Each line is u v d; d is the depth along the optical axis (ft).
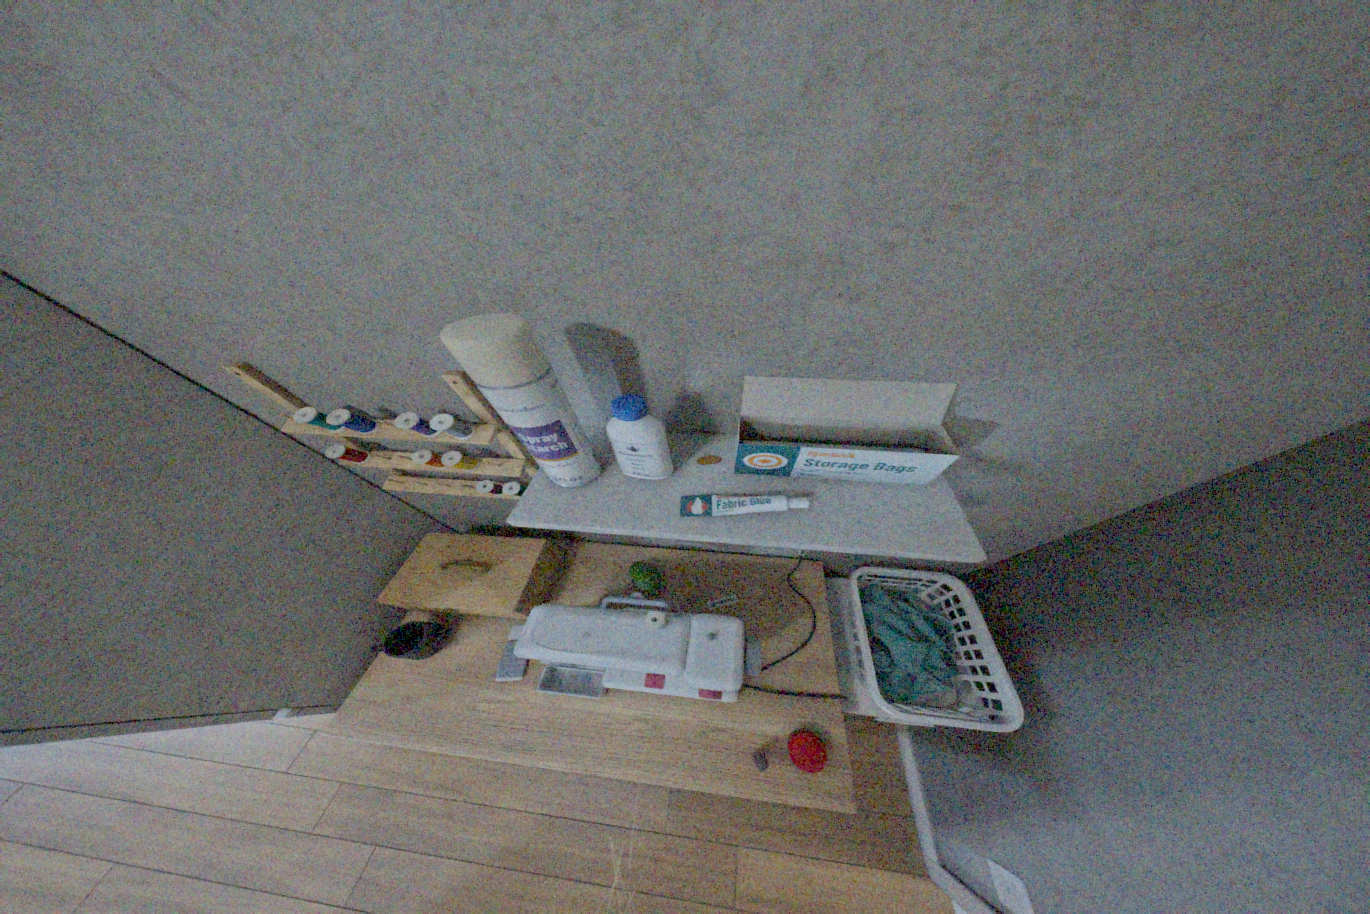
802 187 0.816
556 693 2.316
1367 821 1.152
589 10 0.625
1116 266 0.892
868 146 0.744
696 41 0.644
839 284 1.003
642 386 1.449
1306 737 1.283
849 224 0.871
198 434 1.760
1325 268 0.851
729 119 0.729
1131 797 1.780
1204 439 1.389
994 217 0.829
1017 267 0.918
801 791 2.051
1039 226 0.835
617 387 1.469
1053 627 2.270
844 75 0.661
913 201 0.818
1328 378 1.104
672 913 3.046
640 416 1.128
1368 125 0.650
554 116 0.752
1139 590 1.830
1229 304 0.944
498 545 2.791
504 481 2.398
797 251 0.938
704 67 0.670
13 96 0.817
